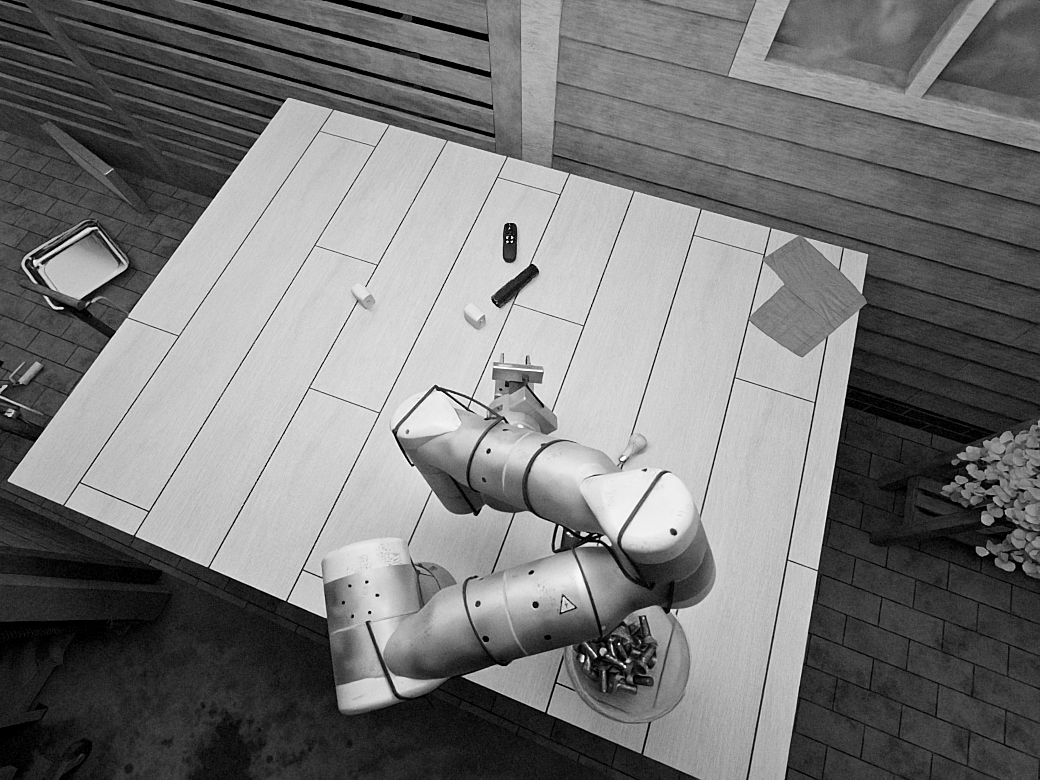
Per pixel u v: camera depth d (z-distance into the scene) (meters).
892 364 1.831
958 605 1.864
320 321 1.312
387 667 0.644
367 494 1.150
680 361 1.253
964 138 1.120
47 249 2.493
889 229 1.370
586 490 0.597
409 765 1.719
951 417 1.953
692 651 1.024
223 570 1.097
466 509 0.880
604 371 1.247
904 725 1.734
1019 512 1.252
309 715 1.777
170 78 1.910
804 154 1.280
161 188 2.641
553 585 0.605
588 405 1.216
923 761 1.696
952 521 1.575
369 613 0.663
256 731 1.762
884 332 1.697
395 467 1.171
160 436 1.208
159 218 2.571
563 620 0.594
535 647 0.612
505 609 0.613
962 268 1.400
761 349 1.261
